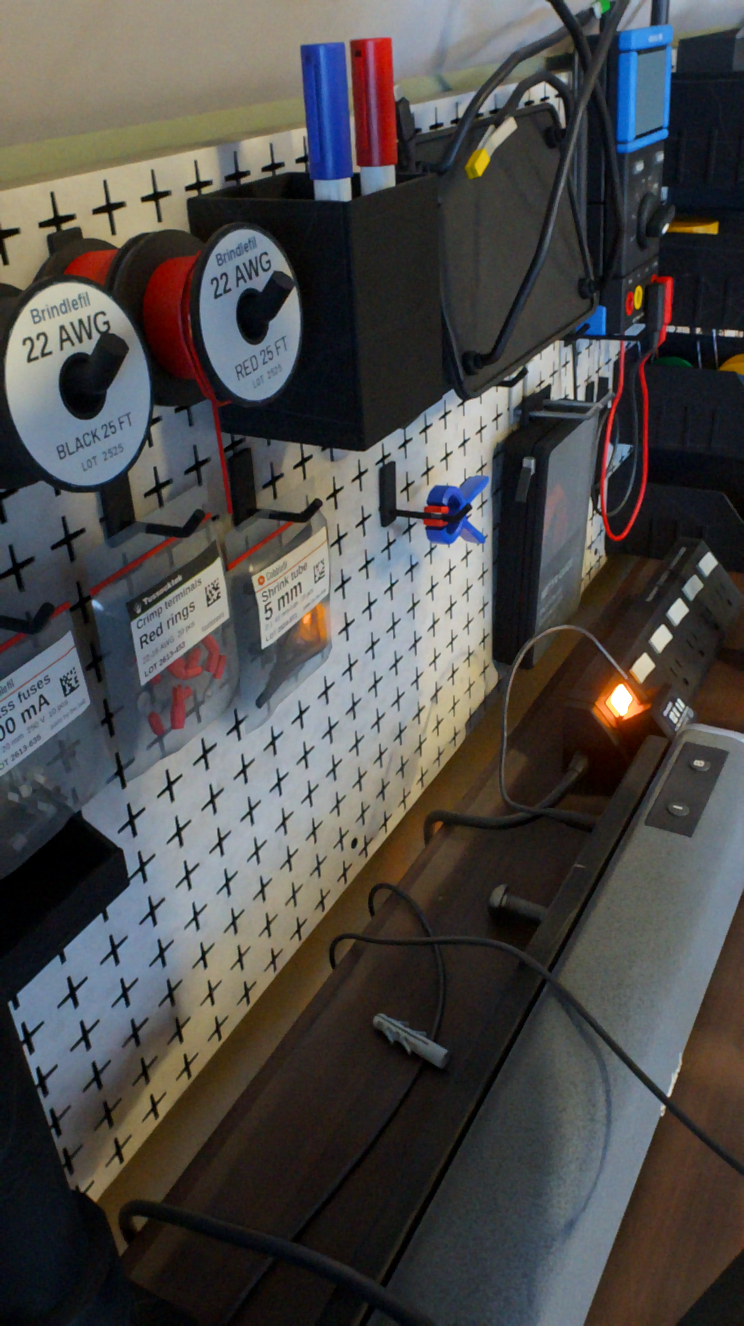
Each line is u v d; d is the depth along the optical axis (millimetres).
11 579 365
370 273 394
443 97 566
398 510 589
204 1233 424
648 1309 414
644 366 886
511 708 915
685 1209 448
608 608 893
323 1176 470
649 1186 457
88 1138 468
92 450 282
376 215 389
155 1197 568
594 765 684
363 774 640
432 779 732
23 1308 325
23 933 355
